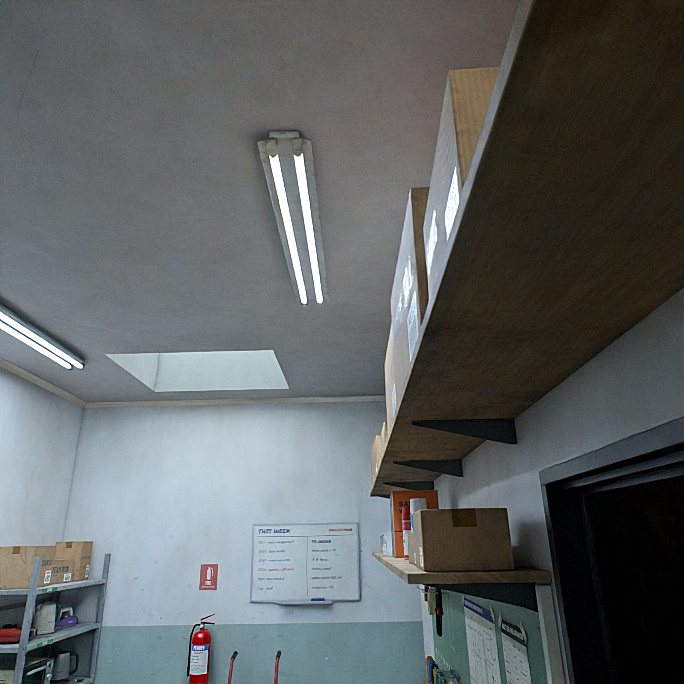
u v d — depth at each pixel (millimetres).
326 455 4805
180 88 1580
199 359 4793
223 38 1427
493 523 1083
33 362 3897
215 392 4755
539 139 368
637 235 487
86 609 4408
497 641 1371
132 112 1665
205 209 2154
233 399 4978
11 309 3024
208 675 4134
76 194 2047
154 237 2343
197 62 1496
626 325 695
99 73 1525
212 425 4931
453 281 568
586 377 849
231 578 4463
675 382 617
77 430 4890
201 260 2540
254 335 3468
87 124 1709
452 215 555
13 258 2492
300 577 4440
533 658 1093
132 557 4542
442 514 1094
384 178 1989
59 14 1354
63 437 4650
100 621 4333
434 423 1229
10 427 3933
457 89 540
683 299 598
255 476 4756
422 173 1966
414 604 4357
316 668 4213
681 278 571
